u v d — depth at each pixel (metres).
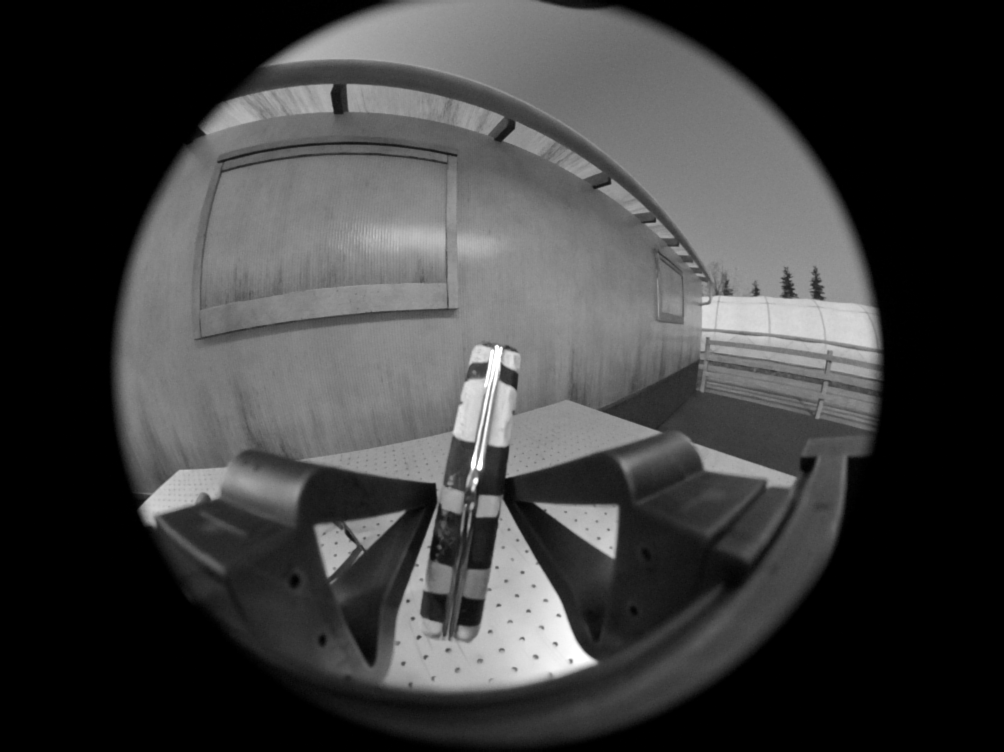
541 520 0.060
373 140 0.425
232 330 0.347
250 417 0.425
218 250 0.270
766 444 1.151
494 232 0.756
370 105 0.392
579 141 0.611
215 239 0.252
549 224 0.878
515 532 0.278
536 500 0.054
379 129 0.442
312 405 0.541
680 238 1.356
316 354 0.532
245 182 0.251
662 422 2.152
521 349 0.902
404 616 0.136
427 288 0.642
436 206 0.606
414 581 0.187
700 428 1.831
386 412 0.671
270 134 0.234
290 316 0.447
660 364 1.760
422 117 0.536
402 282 0.608
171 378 0.226
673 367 2.023
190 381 0.281
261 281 0.382
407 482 0.055
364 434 0.640
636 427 0.577
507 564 0.221
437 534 0.057
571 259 0.975
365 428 0.640
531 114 0.486
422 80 0.295
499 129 0.610
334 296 0.506
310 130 0.315
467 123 0.608
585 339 1.102
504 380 0.086
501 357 0.093
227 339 0.359
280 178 0.319
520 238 0.817
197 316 0.264
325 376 0.555
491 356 0.093
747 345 2.119
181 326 0.240
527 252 0.844
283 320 0.437
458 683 0.068
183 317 0.241
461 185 0.653
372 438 0.655
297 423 0.518
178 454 0.231
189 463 0.262
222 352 0.353
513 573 0.207
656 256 1.466
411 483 0.058
